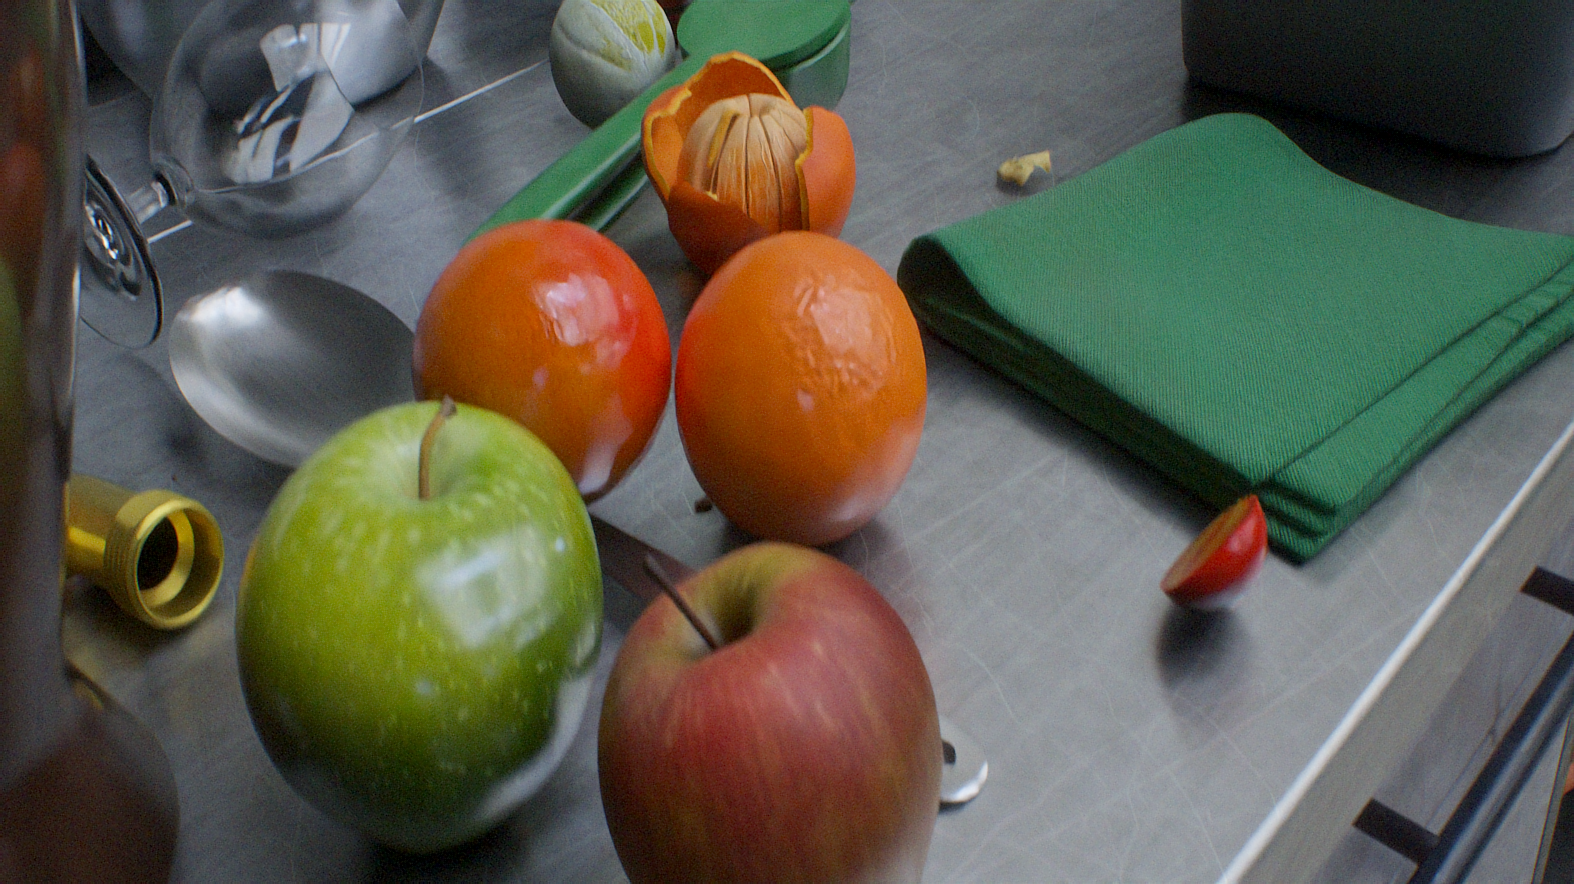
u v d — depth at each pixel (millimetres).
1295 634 312
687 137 452
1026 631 321
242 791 308
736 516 333
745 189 436
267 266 506
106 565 340
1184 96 539
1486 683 548
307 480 274
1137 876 267
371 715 253
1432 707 329
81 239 243
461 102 611
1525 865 712
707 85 480
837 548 351
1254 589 324
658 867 227
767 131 437
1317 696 297
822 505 322
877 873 228
